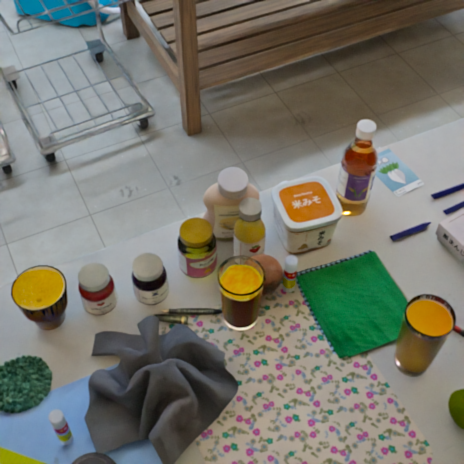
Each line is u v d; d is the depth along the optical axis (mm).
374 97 2863
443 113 2801
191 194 2532
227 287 1129
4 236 2414
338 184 1323
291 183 1291
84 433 1088
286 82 2922
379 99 2855
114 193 2537
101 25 2879
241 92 2883
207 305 1236
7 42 3096
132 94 2876
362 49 3061
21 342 1190
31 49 3064
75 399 1123
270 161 2635
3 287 1260
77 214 2475
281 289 1253
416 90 2889
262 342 1186
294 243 1270
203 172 2601
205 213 1276
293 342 1186
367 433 1086
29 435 1086
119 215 2472
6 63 3004
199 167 2617
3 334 1200
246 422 1097
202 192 2538
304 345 1182
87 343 1188
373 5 2910
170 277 1273
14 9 3252
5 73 2812
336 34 2786
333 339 1181
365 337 1185
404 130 2740
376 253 1287
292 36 2778
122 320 1217
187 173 2597
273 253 1307
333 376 1147
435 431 1090
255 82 2923
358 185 1285
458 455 1066
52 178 2583
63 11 3108
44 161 2638
